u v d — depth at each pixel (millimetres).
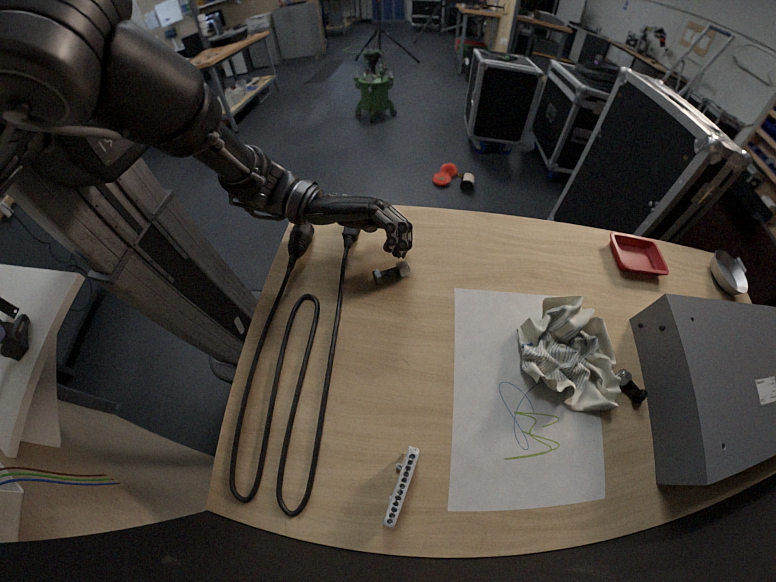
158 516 280
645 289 402
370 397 328
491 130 1754
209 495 254
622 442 280
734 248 682
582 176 1027
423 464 286
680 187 536
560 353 333
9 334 224
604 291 401
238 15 3015
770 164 1231
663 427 262
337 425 310
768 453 161
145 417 976
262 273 1392
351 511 258
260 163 291
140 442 687
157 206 489
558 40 5426
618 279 413
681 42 1966
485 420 310
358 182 1757
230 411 313
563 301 354
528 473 274
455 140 2045
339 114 2327
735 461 171
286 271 400
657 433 269
